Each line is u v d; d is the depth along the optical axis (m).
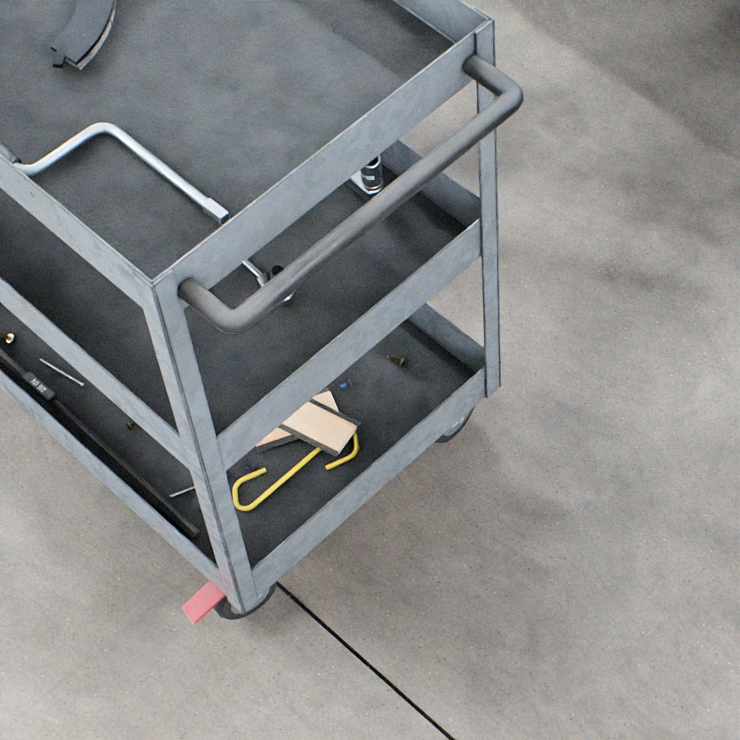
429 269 2.335
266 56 2.158
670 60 3.193
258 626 2.664
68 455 2.818
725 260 2.973
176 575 2.709
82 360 2.293
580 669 2.617
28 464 2.812
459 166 3.086
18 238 2.448
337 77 2.138
